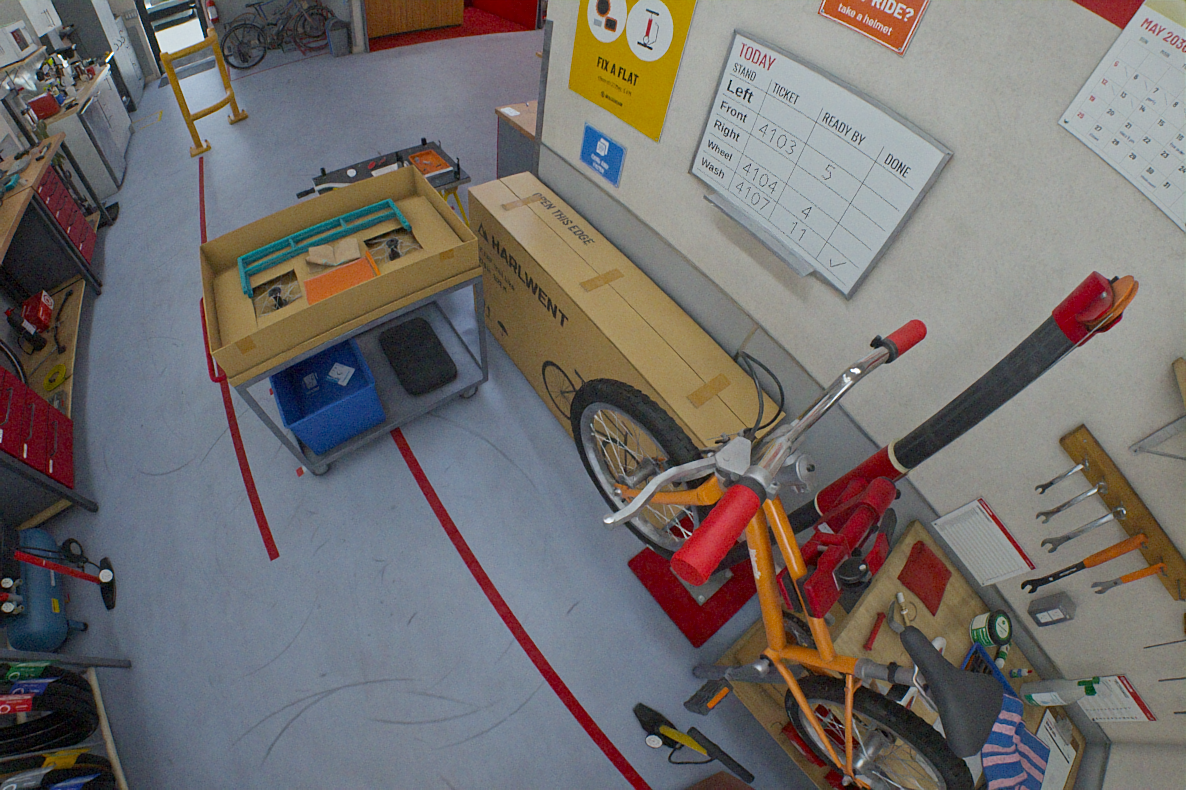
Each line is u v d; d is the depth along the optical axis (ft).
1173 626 1.533
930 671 1.369
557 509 6.157
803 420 1.562
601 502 6.311
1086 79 1.277
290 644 4.438
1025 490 2.516
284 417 4.755
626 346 4.600
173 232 8.203
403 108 12.653
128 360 6.128
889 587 3.113
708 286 4.643
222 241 4.125
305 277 4.221
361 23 15.179
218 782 3.149
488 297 7.069
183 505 5.053
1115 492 1.830
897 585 3.127
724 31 2.991
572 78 4.679
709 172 3.863
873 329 3.270
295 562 5.055
